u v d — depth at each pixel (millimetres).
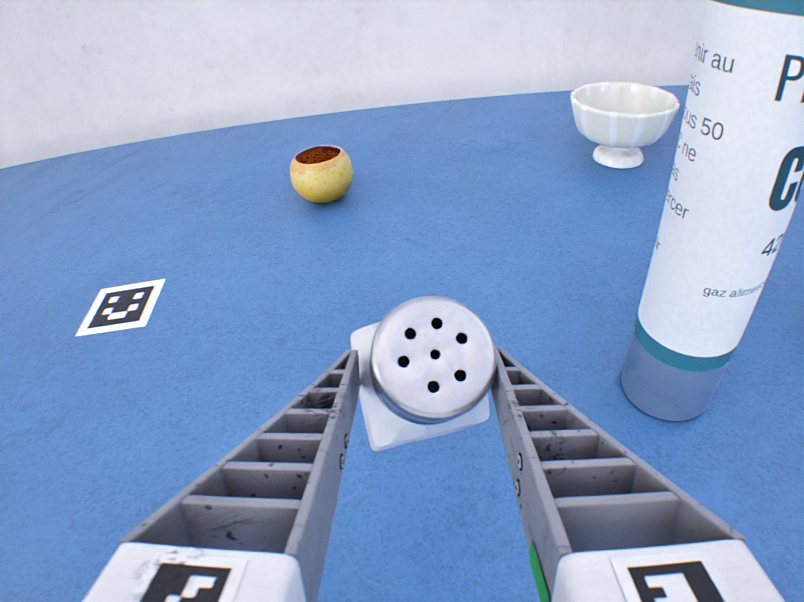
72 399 370
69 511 291
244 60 945
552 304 398
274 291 452
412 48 937
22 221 655
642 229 468
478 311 401
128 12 875
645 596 70
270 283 463
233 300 448
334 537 267
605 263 432
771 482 256
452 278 439
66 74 943
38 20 869
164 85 971
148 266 512
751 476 261
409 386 148
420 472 294
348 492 288
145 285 484
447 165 621
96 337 428
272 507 96
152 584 76
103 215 629
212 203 612
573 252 450
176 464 314
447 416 147
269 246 515
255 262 494
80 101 982
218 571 80
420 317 156
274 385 362
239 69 956
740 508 248
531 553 102
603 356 349
